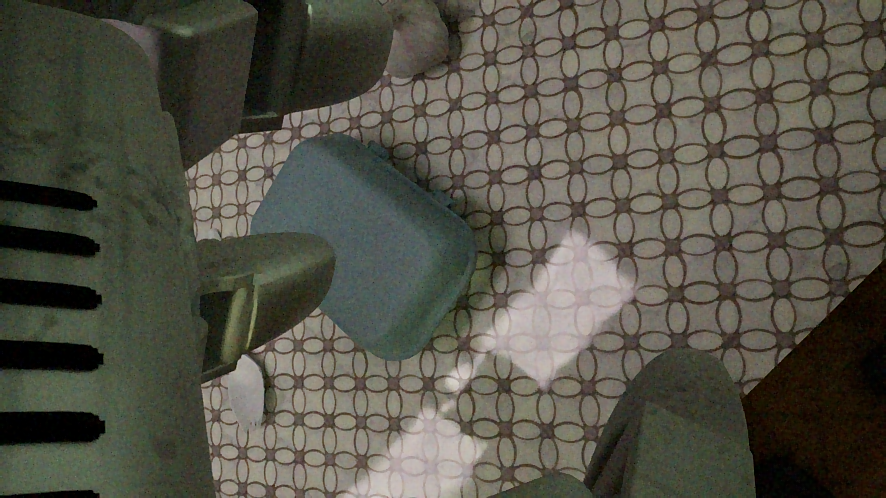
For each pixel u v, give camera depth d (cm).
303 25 11.2
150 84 5.4
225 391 53.0
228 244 14.2
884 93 35.1
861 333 101.2
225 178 54.8
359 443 47.3
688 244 38.7
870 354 100.5
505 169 44.1
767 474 103.4
